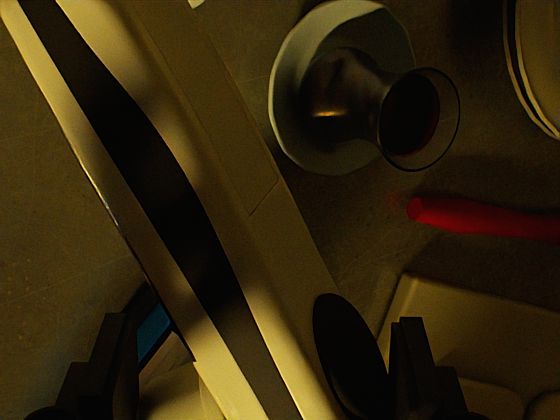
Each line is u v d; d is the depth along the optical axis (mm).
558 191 715
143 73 207
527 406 738
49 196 508
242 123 235
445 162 648
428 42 613
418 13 603
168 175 213
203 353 225
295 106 569
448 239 669
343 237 619
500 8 637
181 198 214
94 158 216
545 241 701
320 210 604
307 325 226
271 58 556
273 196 236
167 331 518
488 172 672
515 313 702
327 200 605
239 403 226
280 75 546
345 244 622
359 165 589
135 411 247
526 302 730
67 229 518
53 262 519
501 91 657
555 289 743
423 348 229
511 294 718
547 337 728
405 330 237
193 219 215
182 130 209
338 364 225
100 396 209
